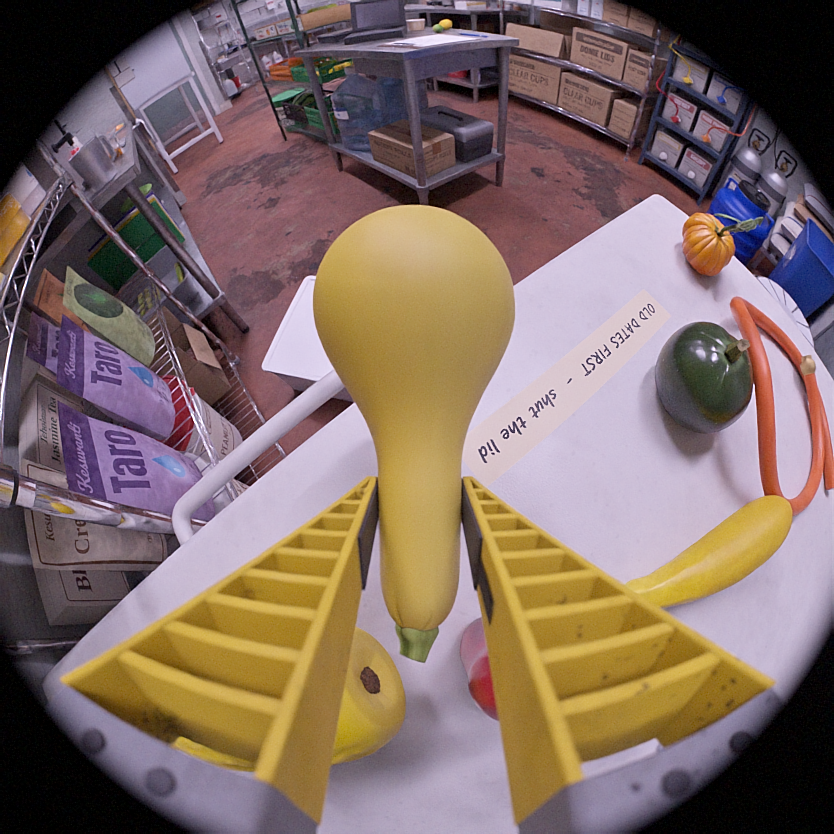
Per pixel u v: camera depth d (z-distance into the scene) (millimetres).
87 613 349
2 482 116
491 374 124
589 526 229
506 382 273
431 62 800
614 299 290
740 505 211
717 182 1375
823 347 635
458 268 99
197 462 628
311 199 1681
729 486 219
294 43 3324
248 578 67
